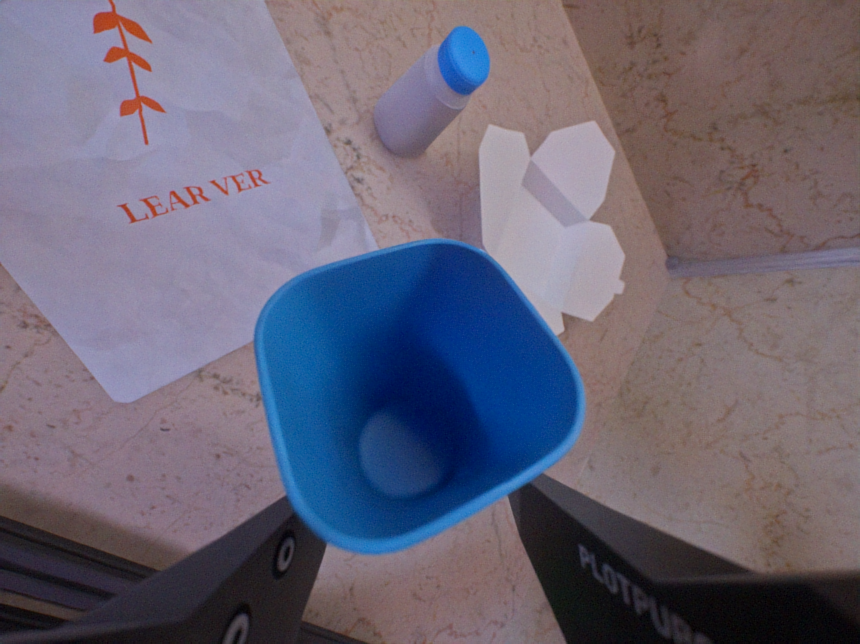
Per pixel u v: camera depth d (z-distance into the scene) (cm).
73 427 20.1
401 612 33.3
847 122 37.4
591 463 50.0
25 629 18.3
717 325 52.3
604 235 42.5
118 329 21.0
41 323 19.3
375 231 30.5
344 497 8.0
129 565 21.2
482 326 10.2
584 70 47.5
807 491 34.2
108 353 20.8
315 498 5.9
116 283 20.9
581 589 6.2
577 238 43.5
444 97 24.4
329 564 29.1
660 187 54.8
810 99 37.7
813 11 33.2
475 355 11.2
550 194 41.0
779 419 39.6
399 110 27.0
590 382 50.7
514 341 8.9
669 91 44.6
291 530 6.8
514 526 42.2
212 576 5.1
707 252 58.4
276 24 25.5
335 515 6.0
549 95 43.4
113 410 21.1
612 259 41.6
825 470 34.4
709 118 44.3
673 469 42.9
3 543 17.4
